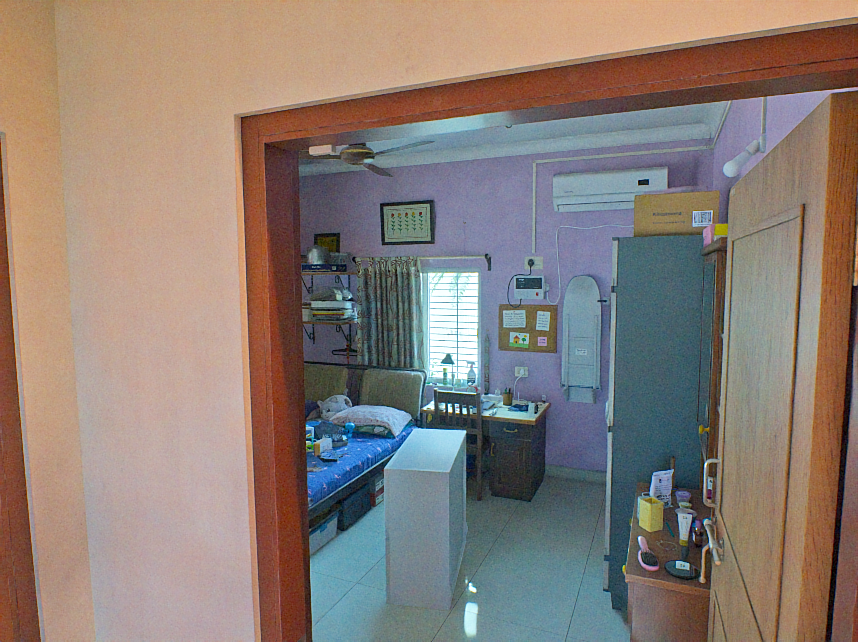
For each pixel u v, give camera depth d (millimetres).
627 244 2655
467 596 2968
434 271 5122
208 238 950
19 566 1053
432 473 2790
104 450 1116
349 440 4314
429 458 2987
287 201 966
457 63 742
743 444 1186
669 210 2603
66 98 1071
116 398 1086
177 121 957
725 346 1480
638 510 2246
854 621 623
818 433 721
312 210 5511
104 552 1147
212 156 931
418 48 763
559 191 4310
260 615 1001
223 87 909
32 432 1056
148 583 1097
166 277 1000
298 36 841
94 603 1178
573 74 698
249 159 919
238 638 1008
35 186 1047
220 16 899
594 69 687
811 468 727
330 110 847
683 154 4116
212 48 911
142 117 990
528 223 4640
